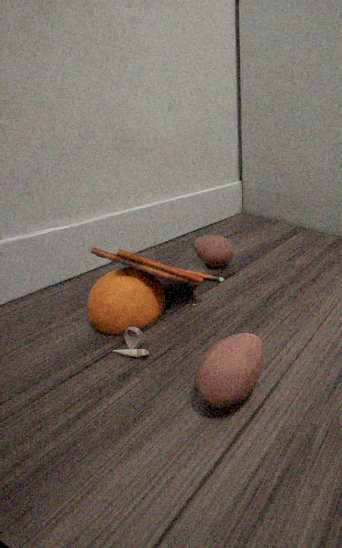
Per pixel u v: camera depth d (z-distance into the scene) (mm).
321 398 288
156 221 599
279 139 700
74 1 407
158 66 536
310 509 204
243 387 257
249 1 628
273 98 673
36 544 180
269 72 657
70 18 407
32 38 378
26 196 413
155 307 380
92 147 472
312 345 356
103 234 509
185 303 428
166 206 612
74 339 351
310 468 228
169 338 359
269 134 711
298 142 675
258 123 718
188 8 560
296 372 317
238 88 731
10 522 189
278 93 662
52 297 430
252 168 773
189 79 600
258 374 274
